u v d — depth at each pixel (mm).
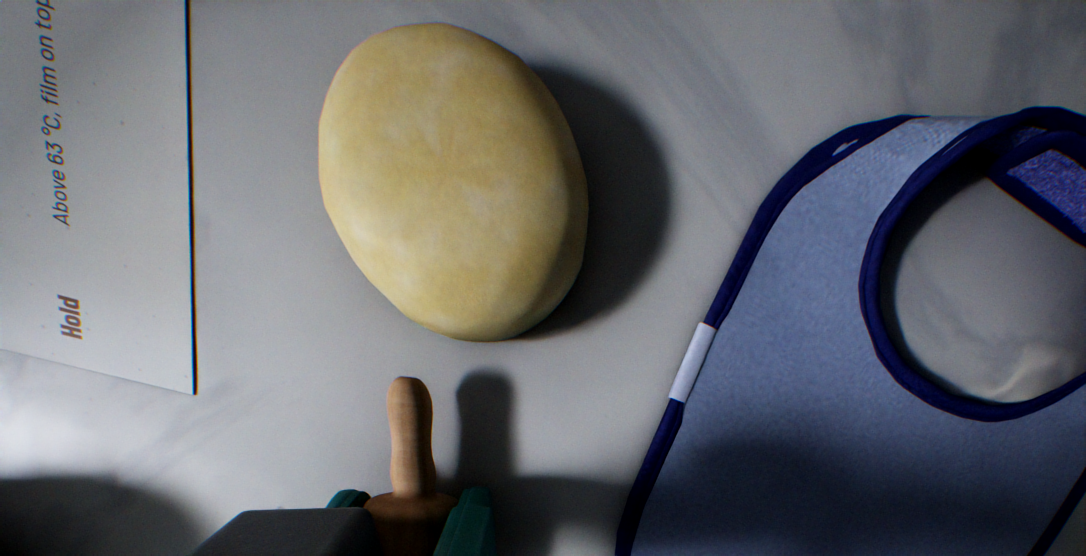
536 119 151
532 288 170
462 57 143
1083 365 239
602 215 193
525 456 222
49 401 192
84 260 178
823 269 204
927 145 180
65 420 195
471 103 145
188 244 180
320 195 180
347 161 148
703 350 210
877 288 205
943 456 242
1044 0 185
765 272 205
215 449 206
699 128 186
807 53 182
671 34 175
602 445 225
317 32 164
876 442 235
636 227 195
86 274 179
